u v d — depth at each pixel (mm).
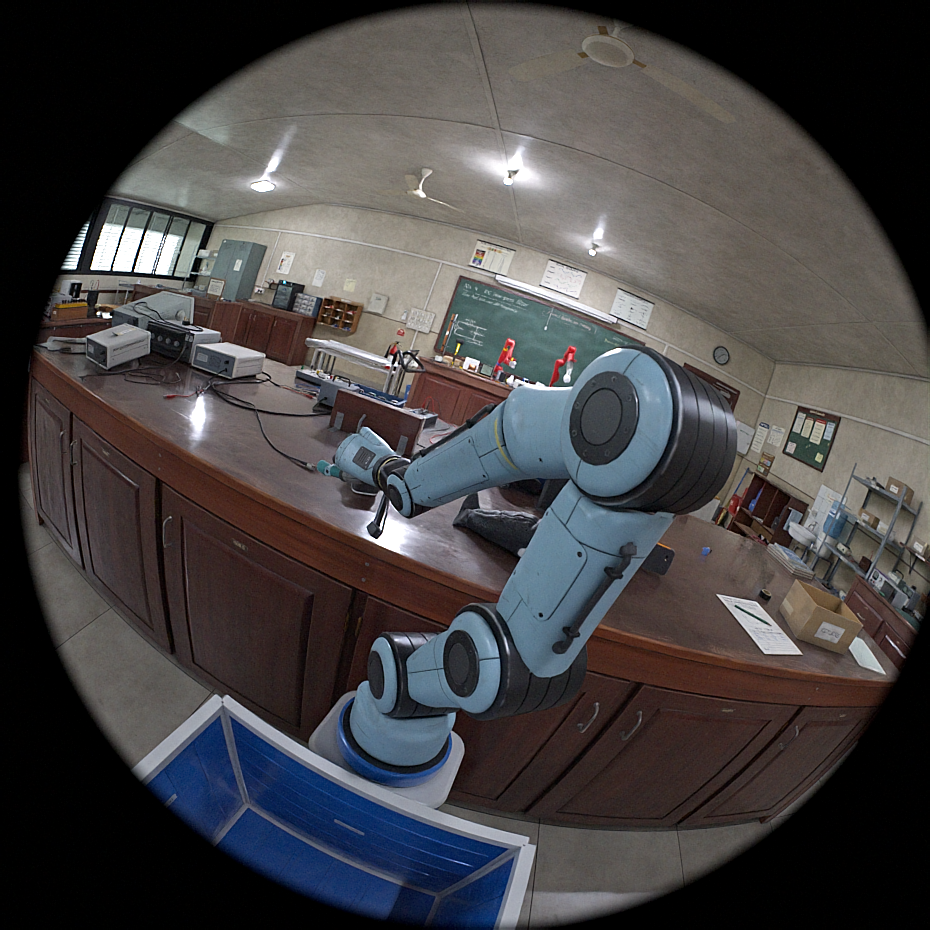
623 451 251
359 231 6276
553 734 861
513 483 1444
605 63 981
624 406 253
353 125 2774
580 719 835
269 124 2708
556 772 924
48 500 1014
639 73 1238
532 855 415
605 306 6121
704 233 2947
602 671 797
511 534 920
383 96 2158
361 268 6438
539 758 886
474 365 4829
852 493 3325
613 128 1938
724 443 258
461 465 489
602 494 270
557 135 2308
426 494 579
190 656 997
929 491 2029
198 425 953
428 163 3571
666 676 784
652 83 1282
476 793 959
